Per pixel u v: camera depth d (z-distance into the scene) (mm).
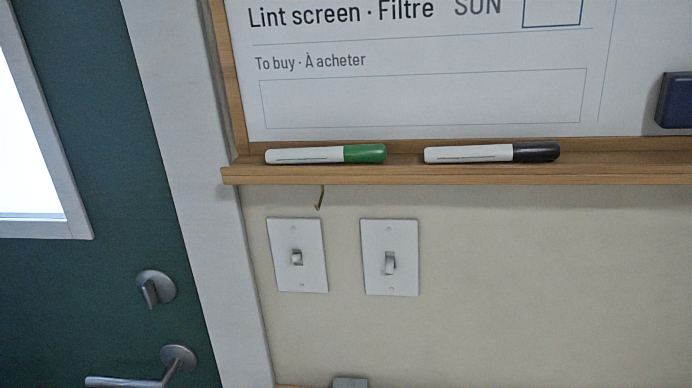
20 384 897
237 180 542
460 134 540
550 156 496
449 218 605
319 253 652
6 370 885
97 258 727
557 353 674
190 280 719
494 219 596
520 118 522
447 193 590
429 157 517
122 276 736
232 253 664
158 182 649
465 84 515
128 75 586
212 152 598
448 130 540
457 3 480
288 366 766
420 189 593
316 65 530
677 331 628
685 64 474
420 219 612
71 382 871
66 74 598
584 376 685
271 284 696
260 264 683
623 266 598
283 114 561
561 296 631
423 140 546
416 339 701
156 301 724
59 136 640
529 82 504
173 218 672
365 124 551
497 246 612
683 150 507
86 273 745
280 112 561
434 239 622
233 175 541
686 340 632
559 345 667
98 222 696
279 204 634
